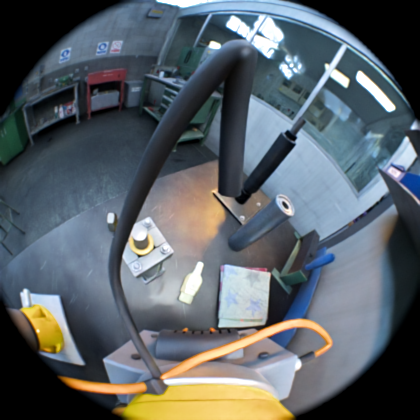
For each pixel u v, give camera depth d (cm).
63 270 18.6
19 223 47.6
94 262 23.7
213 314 27.1
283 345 20.0
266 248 42.7
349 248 32.5
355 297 16.2
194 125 210.6
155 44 137.9
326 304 23.8
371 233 24.8
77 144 128.6
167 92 135.5
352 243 32.5
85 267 22.1
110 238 28.4
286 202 25.3
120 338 16.7
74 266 20.7
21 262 10.5
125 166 138.9
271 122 129.5
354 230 35.7
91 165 122.3
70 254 21.5
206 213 42.2
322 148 106.2
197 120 165.1
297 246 47.9
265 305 30.9
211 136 198.3
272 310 31.2
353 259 26.9
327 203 120.6
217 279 32.4
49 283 14.6
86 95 146.2
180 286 28.7
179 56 143.2
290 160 135.3
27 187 66.6
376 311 7.2
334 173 103.2
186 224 38.0
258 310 29.6
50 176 90.9
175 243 34.1
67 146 120.0
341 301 19.7
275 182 160.9
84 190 105.2
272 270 38.9
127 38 88.0
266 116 129.6
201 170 52.0
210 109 175.0
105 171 125.8
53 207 80.8
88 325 14.9
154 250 15.0
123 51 114.1
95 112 183.2
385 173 13.0
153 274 23.8
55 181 92.4
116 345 15.2
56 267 17.8
